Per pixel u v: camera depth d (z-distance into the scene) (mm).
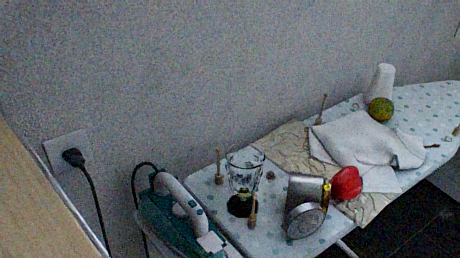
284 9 1040
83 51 767
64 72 766
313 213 943
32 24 685
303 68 1231
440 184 2425
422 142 1280
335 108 1364
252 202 945
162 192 947
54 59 741
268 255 953
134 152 991
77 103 820
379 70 1316
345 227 1033
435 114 1404
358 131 1270
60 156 854
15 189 210
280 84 1204
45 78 750
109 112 880
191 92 998
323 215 968
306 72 1253
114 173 988
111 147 937
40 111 780
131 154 988
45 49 721
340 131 1268
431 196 2417
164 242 952
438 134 1331
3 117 250
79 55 766
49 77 754
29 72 726
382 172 1175
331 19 1184
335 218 1049
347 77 1422
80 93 812
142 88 899
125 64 839
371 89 1362
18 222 197
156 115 969
